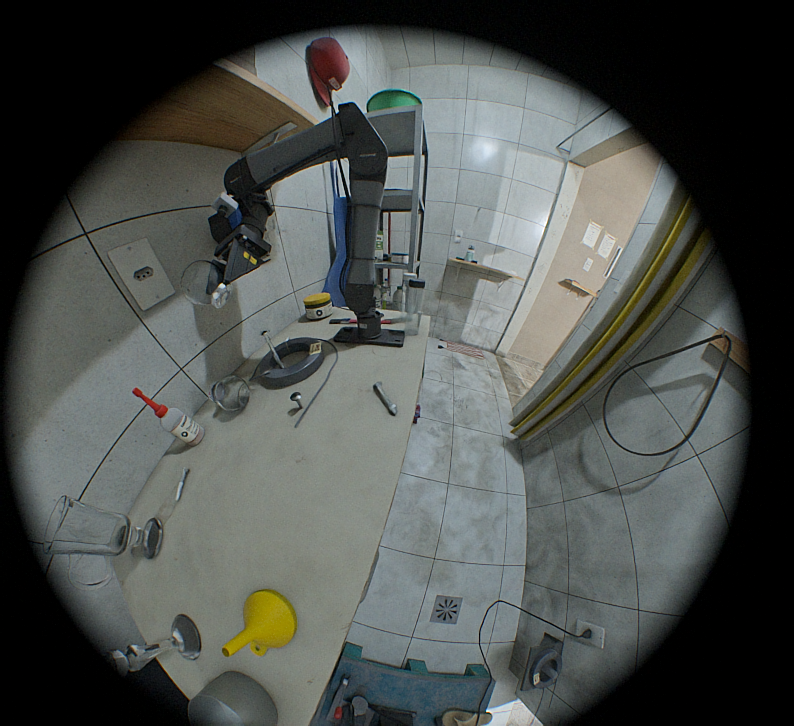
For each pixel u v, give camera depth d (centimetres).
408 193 44.9
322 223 44.7
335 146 8.7
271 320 43.9
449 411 122.6
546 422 68.0
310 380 31.8
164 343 17.3
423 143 32.8
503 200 61.4
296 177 24.3
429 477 91.7
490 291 127.2
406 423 25.3
